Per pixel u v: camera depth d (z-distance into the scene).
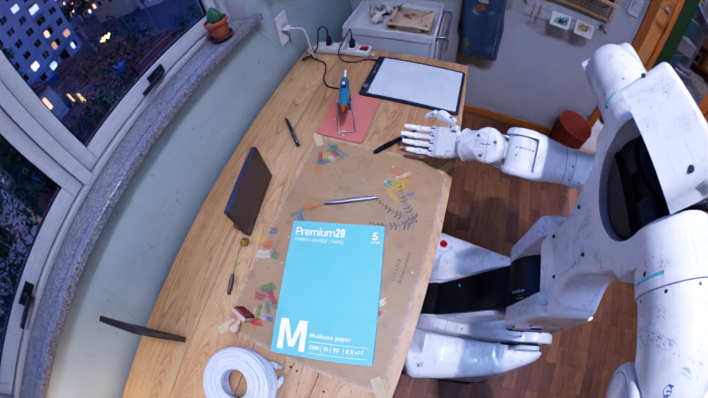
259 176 0.752
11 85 0.253
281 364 0.584
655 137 0.146
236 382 0.566
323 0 1.152
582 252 0.314
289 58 1.065
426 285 0.641
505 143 0.552
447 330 0.837
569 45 1.128
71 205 0.472
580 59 1.156
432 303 0.893
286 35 0.976
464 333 0.841
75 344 0.420
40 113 0.342
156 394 0.547
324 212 0.756
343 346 0.539
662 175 0.136
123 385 0.562
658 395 0.103
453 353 0.870
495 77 1.534
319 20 1.184
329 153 0.846
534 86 1.458
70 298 0.396
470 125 1.802
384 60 1.028
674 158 0.126
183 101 0.618
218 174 0.871
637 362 0.146
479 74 1.566
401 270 0.664
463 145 0.613
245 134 0.925
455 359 0.859
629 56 0.237
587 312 0.369
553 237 0.433
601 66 0.273
